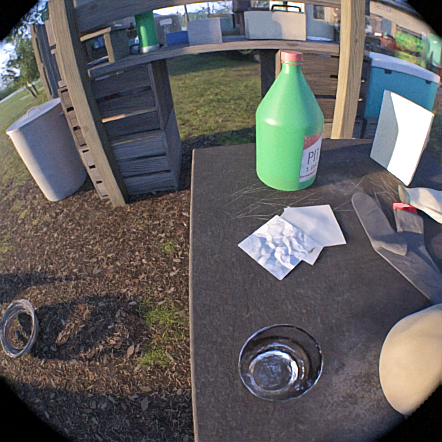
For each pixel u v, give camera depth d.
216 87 2.812
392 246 0.378
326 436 0.191
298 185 0.517
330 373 0.261
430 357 0.175
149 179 1.327
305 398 0.241
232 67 3.729
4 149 2.635
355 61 0.828
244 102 2.323
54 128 1.161
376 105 1.110
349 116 1.028
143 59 0.872
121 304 0.891
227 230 0.469
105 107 1.005
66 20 0.603
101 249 1.106
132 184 1.339
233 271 0.403
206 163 0.639
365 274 0.367
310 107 0.415
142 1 0.678
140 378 0.671
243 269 0.405
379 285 0.346
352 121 1.047
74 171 1.426
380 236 0.414
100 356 0.723
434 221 0.424
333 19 6.327
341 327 0.309
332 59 0.906
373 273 0.365
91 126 0.973
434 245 0.379
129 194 1.386
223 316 0.347
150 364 0.712
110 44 0.830
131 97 0.992
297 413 0.227
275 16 0.829
